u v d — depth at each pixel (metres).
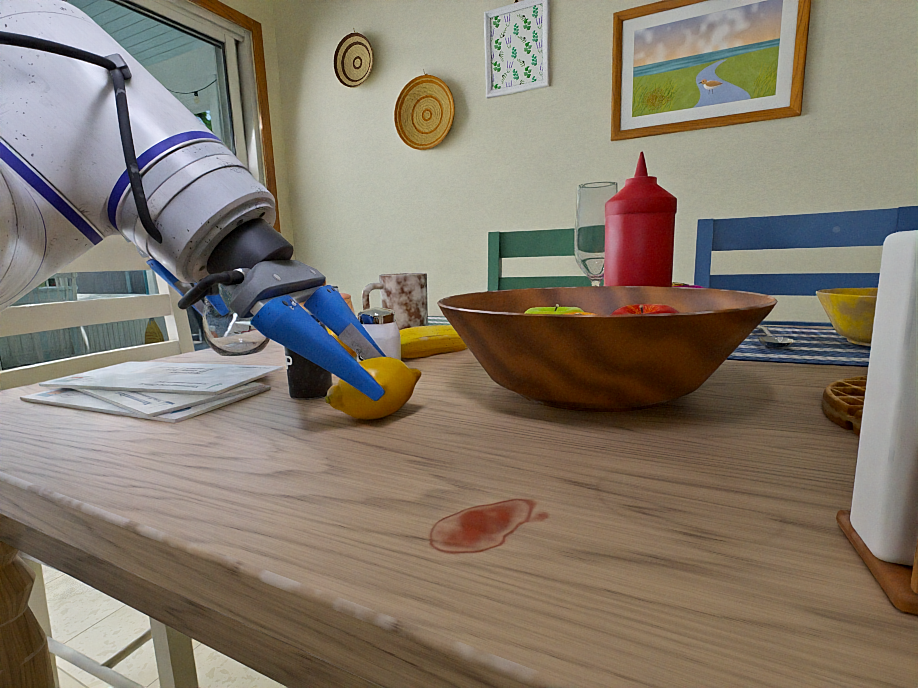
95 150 0.301
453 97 2.140
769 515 0.220
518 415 0.371
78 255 0.337
